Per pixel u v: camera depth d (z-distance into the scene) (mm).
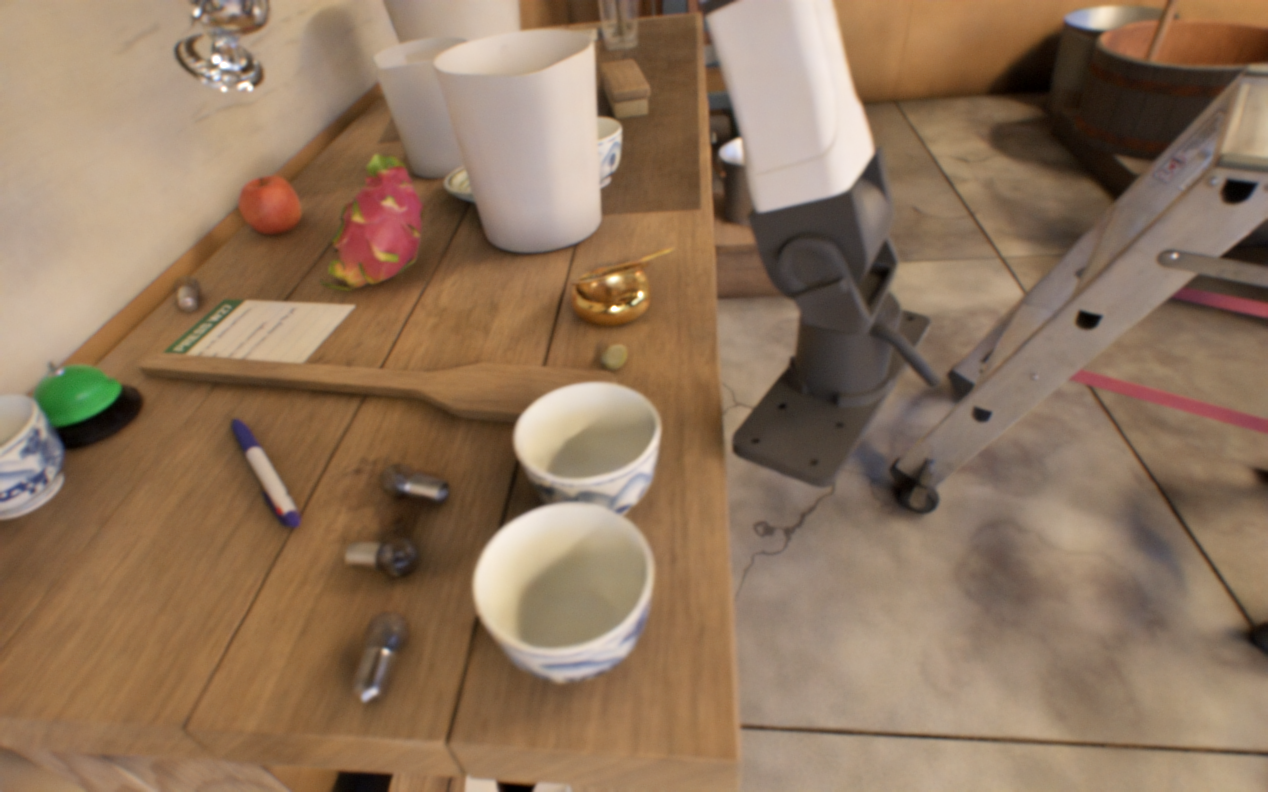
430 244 719
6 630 398
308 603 390
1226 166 837
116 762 506
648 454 370
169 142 745
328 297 656
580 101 598
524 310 602
